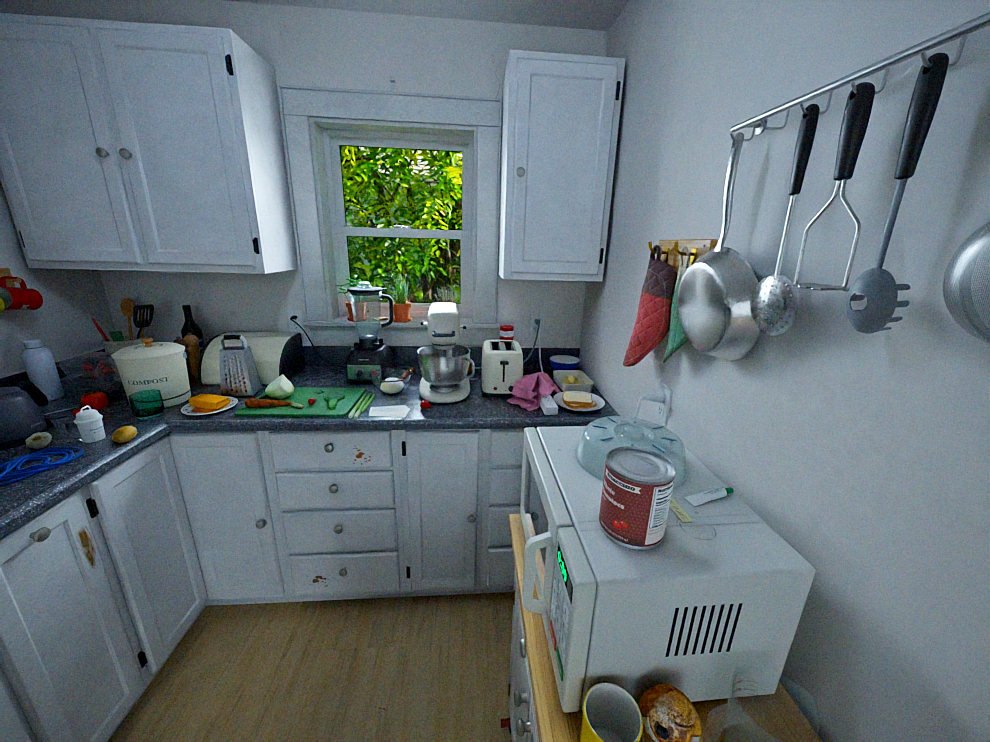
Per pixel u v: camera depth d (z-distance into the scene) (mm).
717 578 547
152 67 1251
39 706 915
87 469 1012
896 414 510
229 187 1364
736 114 821
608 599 538
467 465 1438
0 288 1297
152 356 1315
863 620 551
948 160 456
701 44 947
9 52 1211
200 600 1468
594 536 611
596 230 1508
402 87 1589
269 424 1304
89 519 1056
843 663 580
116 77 1247
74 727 1002
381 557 1527
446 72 1586
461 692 1358
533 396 1501
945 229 459
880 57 532
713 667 601
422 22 1530
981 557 424
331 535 1479
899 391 507
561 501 696
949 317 454
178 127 1305
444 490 1467
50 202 1338
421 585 1584
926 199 478
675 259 1029
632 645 569
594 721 585
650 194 1213
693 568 556
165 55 1245
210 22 1477
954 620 448
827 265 611
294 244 1719
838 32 593
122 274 1710
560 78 1352
